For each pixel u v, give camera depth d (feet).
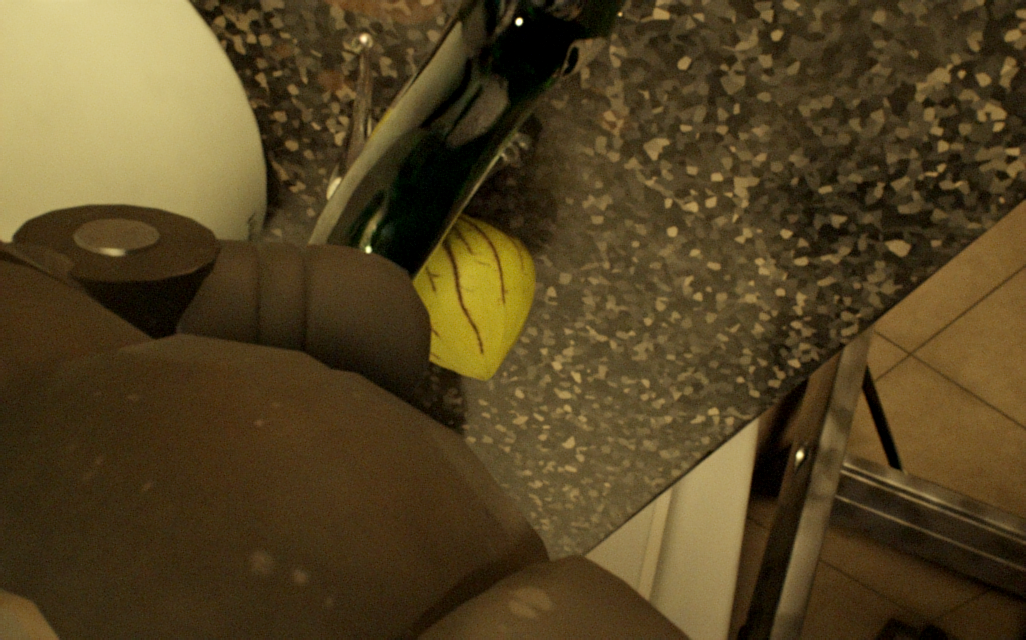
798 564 3.699
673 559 2.208
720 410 1.264
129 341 0.166
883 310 1.119
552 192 1.124
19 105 0.867
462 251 1.066
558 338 1.253
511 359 1.293
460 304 1.063
